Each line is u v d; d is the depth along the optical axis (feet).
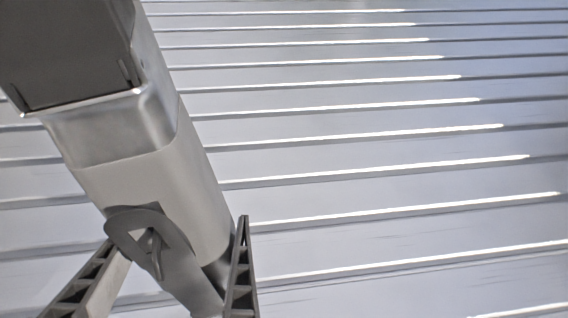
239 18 1.649
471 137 1.173
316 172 1.031
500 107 1.295
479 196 1.004
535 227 0.943
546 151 1.148
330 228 0.905
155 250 0.427
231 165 1.030
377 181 1.020
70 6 0.291
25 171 0.973
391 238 0.895
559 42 1.667
